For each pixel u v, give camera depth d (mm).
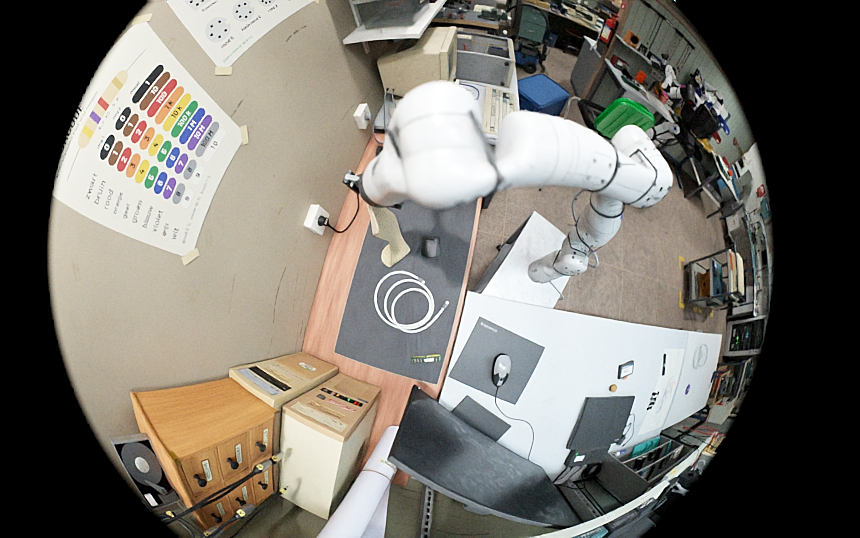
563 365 638
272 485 293
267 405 371
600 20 1175
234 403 311
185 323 291
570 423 566
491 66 846
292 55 376
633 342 593
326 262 861
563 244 566
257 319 531
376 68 810
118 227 124
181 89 162
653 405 462
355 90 729
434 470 255
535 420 600
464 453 357
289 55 367
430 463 270
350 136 817
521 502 223
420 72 673
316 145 632
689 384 385
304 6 296
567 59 2001
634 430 456
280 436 377
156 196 197
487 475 300
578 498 321
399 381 722
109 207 97
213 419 225
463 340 715
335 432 375
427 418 432
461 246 810
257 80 323
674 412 376
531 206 1532
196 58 152
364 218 885
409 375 723
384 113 914
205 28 120
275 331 619
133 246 162
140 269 181
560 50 2078
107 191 86
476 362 688
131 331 149
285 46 338
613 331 628
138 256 175
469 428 510
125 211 135
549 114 1601
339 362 761
